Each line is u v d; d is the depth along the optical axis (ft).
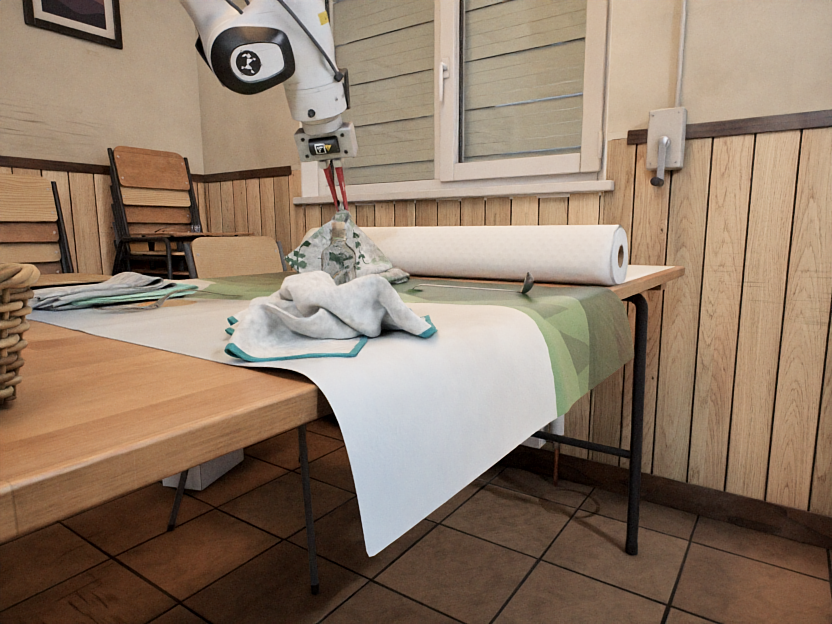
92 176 7.509
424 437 1.230
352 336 1.419
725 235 4.787
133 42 7.815
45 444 0.770
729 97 4.640
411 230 3.655
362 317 1.396
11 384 0.934
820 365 4.518
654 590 4.111
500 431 1.526
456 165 6.495
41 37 6.876
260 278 3.473
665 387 5.238
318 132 2.735
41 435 0.804
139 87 7.938
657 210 5.076
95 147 7.508
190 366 1.214
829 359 4.477
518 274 3.142
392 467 1.128
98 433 0.811
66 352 1.361
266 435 0.966
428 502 1.216
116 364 1.235
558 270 2.991
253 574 4.321
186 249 4.775
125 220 7.279
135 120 7.928
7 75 6.616
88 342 1.484
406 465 1.165
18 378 0.947
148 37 7.986
